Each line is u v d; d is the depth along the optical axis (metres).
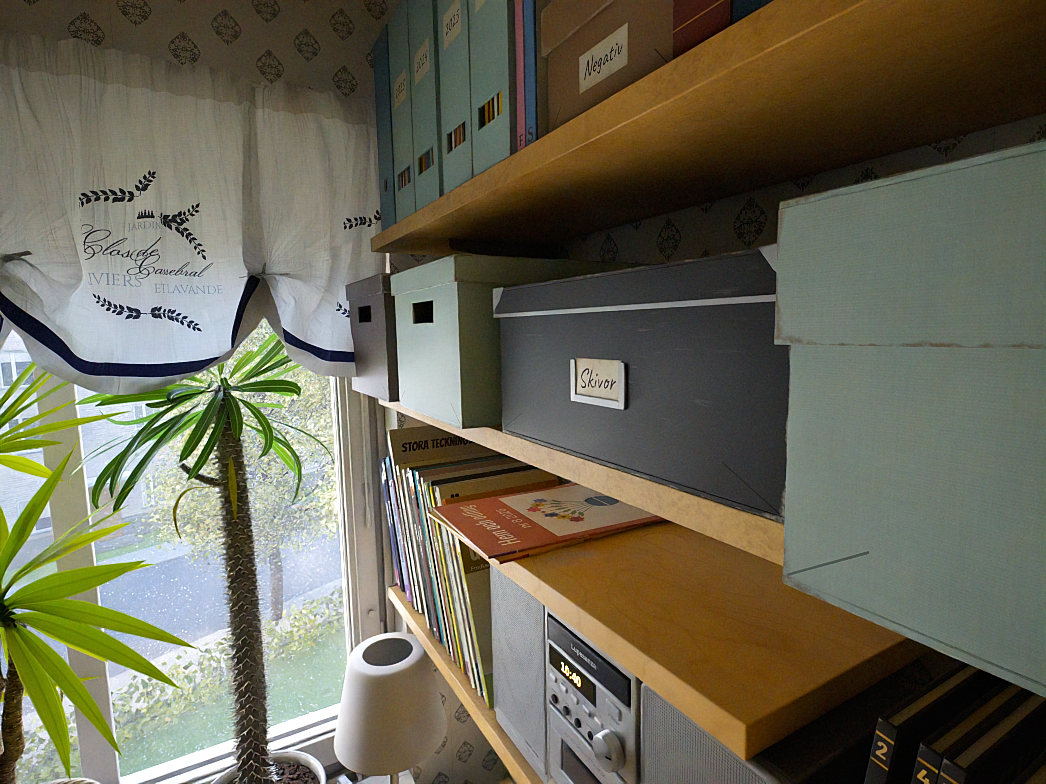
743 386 0.330
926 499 0.189
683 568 0.582
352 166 1.039
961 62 0.317
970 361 0.175
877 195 0.191
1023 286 0.159
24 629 0.785
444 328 0.654
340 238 0.989
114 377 0.846
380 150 0.954
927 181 0.178
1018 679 0.171
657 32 0.394
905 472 0.195
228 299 0.954
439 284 0.646
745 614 0.485
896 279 0.188
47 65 0.798
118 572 0.782
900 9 0.262
